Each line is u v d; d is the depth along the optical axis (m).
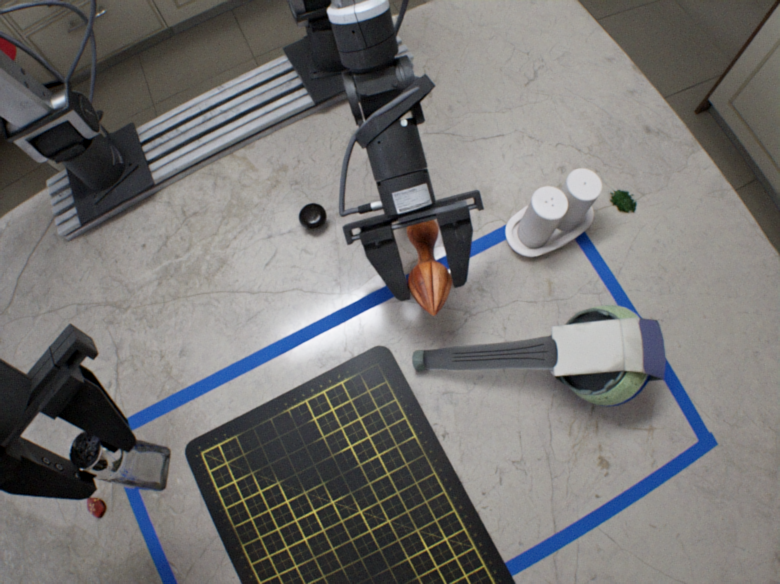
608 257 0.673
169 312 0.685
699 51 1.863
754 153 1.567
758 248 0.664
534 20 0.799
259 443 0.626
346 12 0.428
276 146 0.751
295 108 0.733
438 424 0.624
